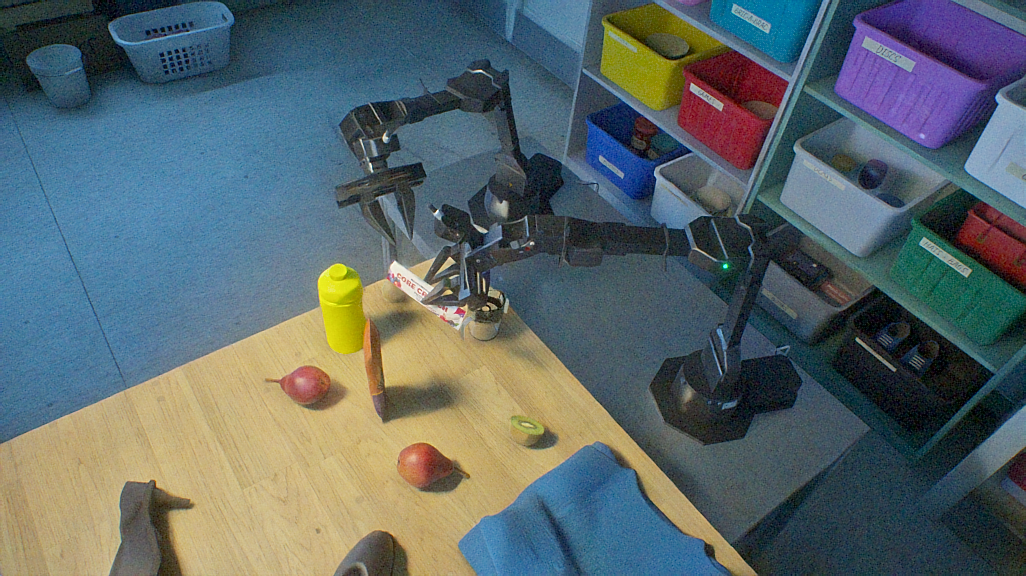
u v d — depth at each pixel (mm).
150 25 3289
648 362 1436
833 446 1334
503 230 1020
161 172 2849
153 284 2439
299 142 3062
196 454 1089
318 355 1239
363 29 3796
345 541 1017
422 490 1082
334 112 3239
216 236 2625
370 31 3787
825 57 1941
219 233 2637
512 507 1009
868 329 2418
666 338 1484
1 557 956
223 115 3151
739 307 1158
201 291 2436
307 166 2953
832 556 1969
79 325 2291
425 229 1651
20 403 2076
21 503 1010
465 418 1177
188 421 1127
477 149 3136
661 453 1292
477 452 1135
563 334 1468
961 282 1860
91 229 2595
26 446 1072
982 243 1990
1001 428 1768
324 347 1252
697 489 1248
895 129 1857
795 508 1590
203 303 2400
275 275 2517
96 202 2696
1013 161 1640
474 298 1012
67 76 2960
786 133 2105
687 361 1341
